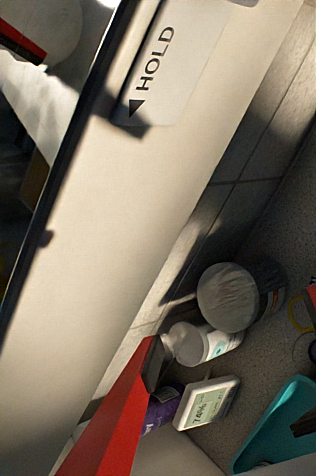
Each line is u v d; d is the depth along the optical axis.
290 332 0.727
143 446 0.815
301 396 0.721
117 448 0.131
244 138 0.586
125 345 0.720
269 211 0.727
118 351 0.718
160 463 0.801
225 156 0.584
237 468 0.789
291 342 0.727
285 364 0.737
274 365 0.748
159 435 0.844
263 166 0.653
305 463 0.076
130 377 0.165
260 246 0.742
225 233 0.700
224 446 0.819
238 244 0.747
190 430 0.859
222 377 0.774
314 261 0.694
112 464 0.124
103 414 0.145
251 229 0.744
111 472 0.122
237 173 0.624
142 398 0.163
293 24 0.511
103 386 0.760
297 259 0.709
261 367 0.762
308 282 0.702
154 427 0.788
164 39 0.177
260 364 0.762
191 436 0.859
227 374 0.801
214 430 0.828
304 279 0.706
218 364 0.809
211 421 0.789
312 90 0.615
